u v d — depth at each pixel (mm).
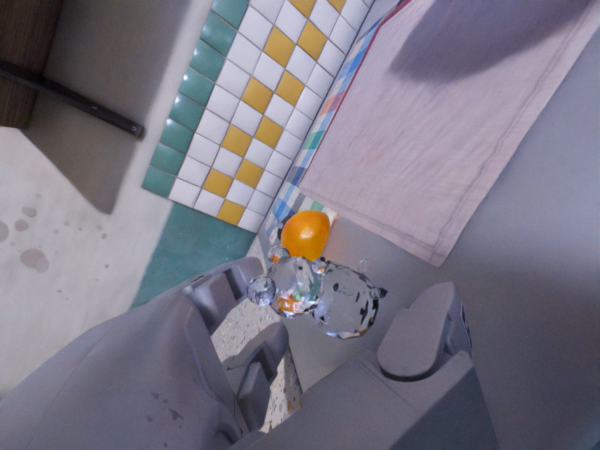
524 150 108
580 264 79
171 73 386
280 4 395
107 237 439
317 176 322
